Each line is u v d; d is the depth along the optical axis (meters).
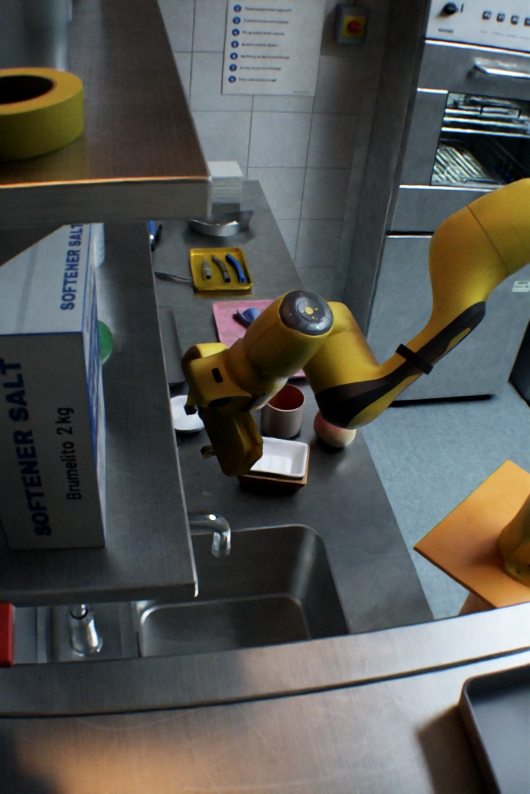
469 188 2.244
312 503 1.316
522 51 1.984
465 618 0.551
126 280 0.818
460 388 2.862
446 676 0.510
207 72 2.145
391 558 1.233
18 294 0.436
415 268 2.441
